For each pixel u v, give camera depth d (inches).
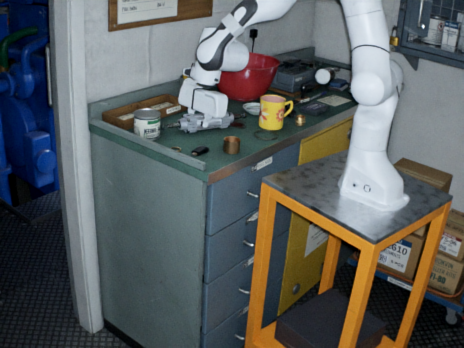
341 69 103.40
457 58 78.10
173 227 65.01
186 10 76.69
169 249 66.94
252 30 90.10
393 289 99.13
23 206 119.72
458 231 84.97
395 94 57.19
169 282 69.23
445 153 97.52
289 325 70.84
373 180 58.13
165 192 63.91
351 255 97.83
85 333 84.10
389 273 92.75
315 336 68.97
